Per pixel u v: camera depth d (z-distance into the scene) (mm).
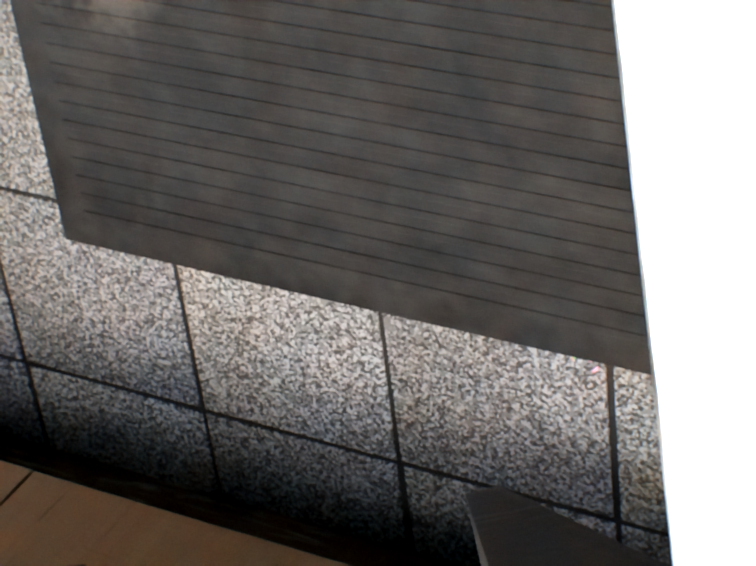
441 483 1760
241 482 1896
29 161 1787
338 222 1640
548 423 1655
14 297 1907
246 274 1728
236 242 1712
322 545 1851
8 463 1878
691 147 428
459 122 1518
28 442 2022
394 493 1798
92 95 1696
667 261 449
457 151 1536
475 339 1641
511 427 1678
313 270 1685
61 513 1812
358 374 1734
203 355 1820
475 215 1563
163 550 1756
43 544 1780
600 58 1422
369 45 1518
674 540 497
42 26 1678
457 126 1522
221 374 1822
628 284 1527
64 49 1681
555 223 1527
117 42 1646
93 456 1987
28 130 1765
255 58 1583
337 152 1597
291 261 1691
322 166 1613
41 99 1731
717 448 473
